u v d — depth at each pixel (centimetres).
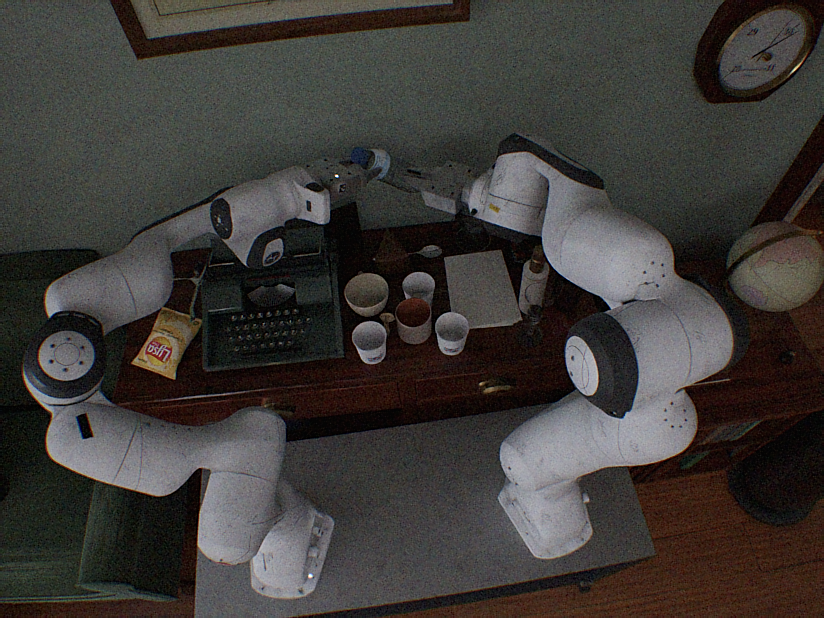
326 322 120.9
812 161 132.0
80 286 73.2
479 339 119.0
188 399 114.0
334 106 107.8
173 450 74.2
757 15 92.9
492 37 98.5
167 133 108.1
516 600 155.8
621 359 52.3
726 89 106.9
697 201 144.0
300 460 119.4
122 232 130.5
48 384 63.6
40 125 101.9
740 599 151.6
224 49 94.5
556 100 112.0
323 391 120.7
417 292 126.4
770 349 129.0
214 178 119.9
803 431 138.9
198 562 107.3
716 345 54.3
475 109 112.1
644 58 104.9
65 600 137.4
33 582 122.4
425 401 131.5
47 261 129.3
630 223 58.4
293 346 117.6
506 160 84.3
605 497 111.8
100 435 69.2
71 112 100.6
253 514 77.6
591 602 154.3
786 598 150.5
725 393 122.9
